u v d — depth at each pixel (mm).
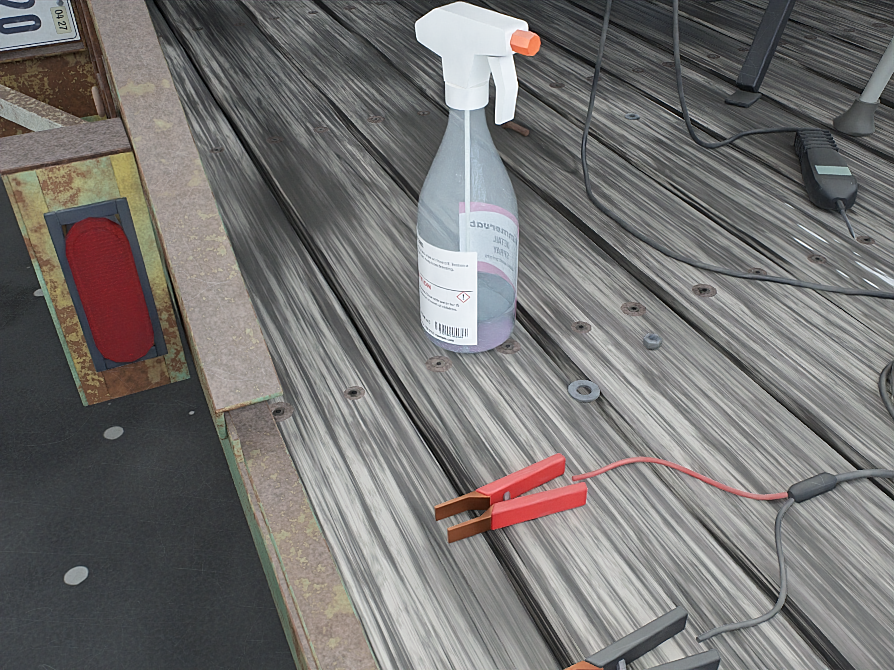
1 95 1402
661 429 696
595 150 1122
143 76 807
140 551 1239
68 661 1099
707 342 790
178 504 1310
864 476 640
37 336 1669
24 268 1873
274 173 1091
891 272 873
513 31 608
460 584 579
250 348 669
